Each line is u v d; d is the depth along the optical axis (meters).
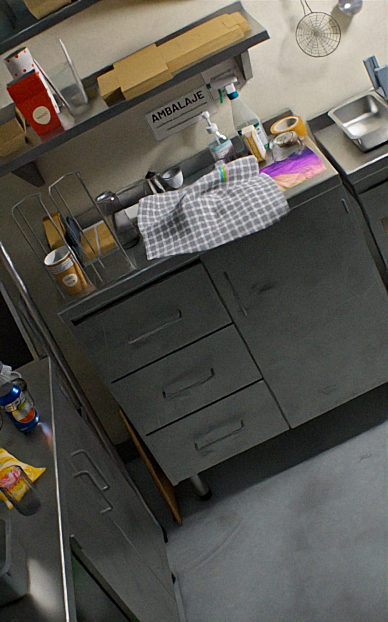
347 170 2.596
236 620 2.622
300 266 2.639
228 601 2.693
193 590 2.788
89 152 2.813
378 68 2.581
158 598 2.409
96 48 2.652
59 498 1.967
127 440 3.375
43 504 1.965
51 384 2.338
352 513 2.748
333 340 2.785
